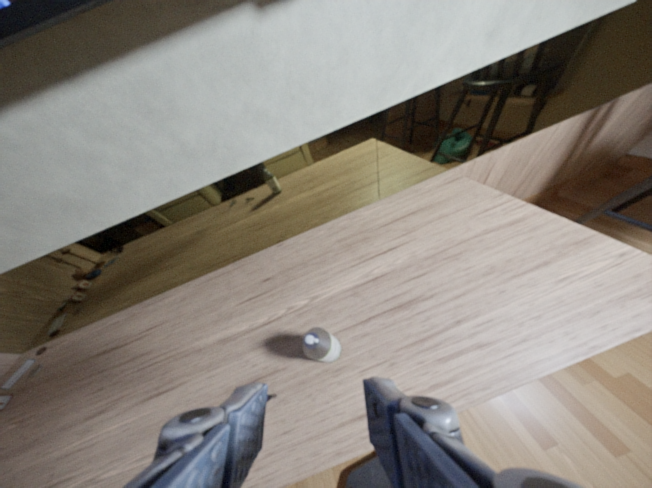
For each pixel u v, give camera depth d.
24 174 0.293
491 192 0.532
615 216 0.655
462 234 0.468
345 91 0.346
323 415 0.314
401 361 0.332
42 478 0.373
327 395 0.330
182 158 0.343
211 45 0.258
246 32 0.259
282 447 0.302
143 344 0.527
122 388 0.454
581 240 0.380
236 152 0.363
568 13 0.367
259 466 0.295
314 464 0.279
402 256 0.476
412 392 0.301
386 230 0.550
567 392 0.574
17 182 0.297
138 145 0.310
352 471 0.566
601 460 0.485
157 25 0.233
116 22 0.223
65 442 0.407
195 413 0.051
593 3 0.367
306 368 0.368
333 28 0.282
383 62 0.332
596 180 1.031
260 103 0.320
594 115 0.669
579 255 0.363
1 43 0.182
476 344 0.318
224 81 0.287
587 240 0.377
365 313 0.407
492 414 0.587
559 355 0.282
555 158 0.790
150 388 0.434
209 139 0.334
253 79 0.296
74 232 0.377
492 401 0.605
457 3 0.305
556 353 0.284
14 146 0.269
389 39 0.311
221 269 0.650
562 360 0.277
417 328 0.359
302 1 0.254
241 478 0.051
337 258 0.533
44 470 0.381
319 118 0.365
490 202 0.509
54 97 0.248
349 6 0.271
